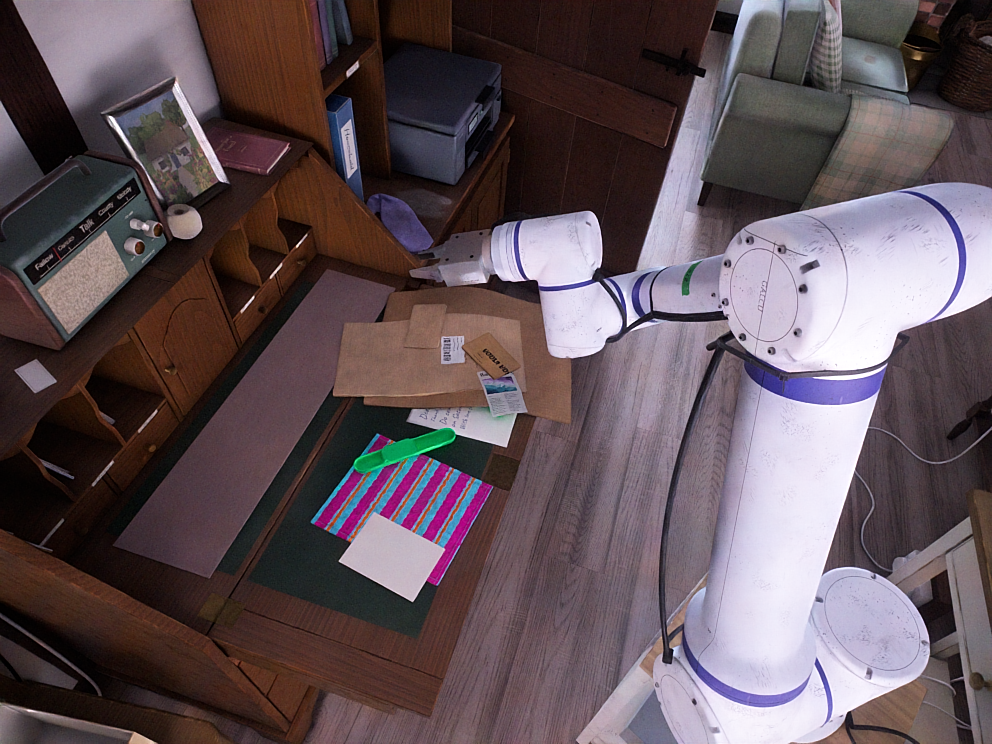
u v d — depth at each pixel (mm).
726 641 748
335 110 1379
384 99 1624
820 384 531
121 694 1622
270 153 1305
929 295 504
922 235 493
